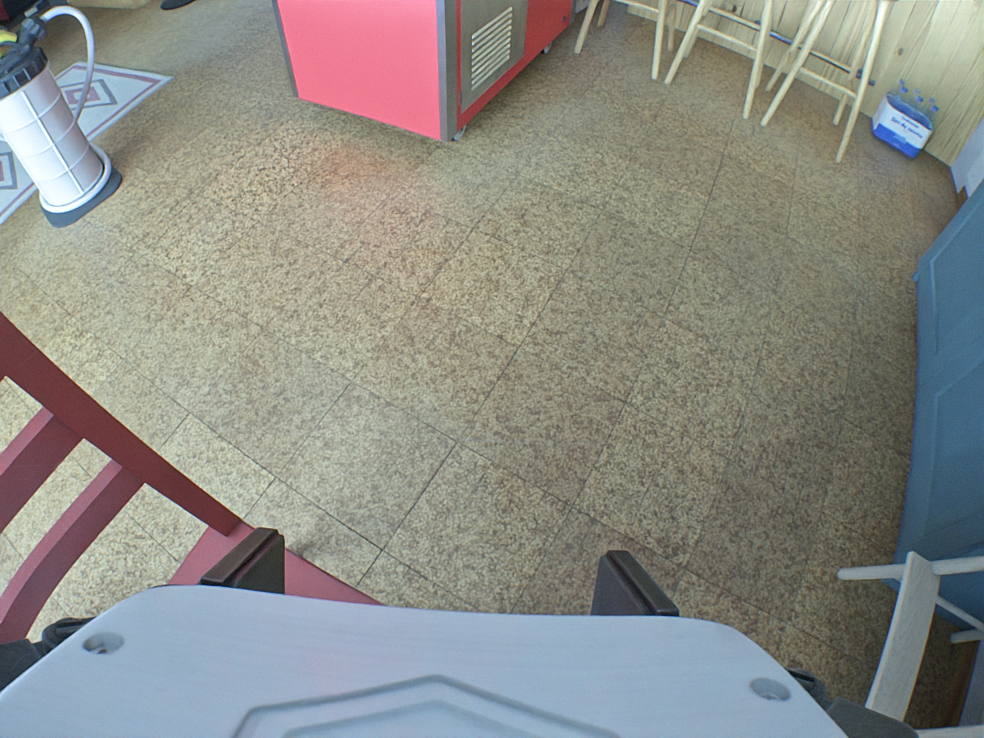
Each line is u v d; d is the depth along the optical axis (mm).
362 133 1856
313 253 1567
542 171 1682
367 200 1665
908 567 683
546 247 1510
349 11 1401
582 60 2065
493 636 65
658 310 1369
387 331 1404
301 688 51
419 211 1621
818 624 899
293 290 1501
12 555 1148
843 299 1335
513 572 1068
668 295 1392
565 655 59
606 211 1572
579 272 1455
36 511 1210
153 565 1128
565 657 59
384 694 51
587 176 1658
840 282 1368
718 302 1367
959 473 769
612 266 1457
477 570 1078
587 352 1322
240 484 1219
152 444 1289
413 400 1296
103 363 1433
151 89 2231
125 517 1192
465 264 1498
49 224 1797
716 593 983
